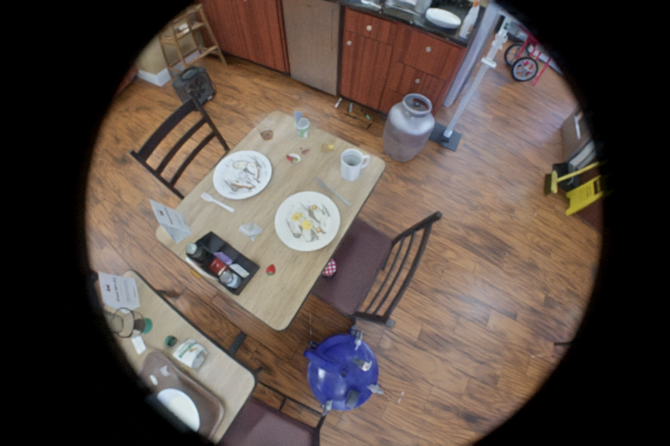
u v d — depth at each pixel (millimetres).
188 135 1025
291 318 677
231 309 1336
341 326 1341
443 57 1386
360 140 1985
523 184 1910
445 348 1315
